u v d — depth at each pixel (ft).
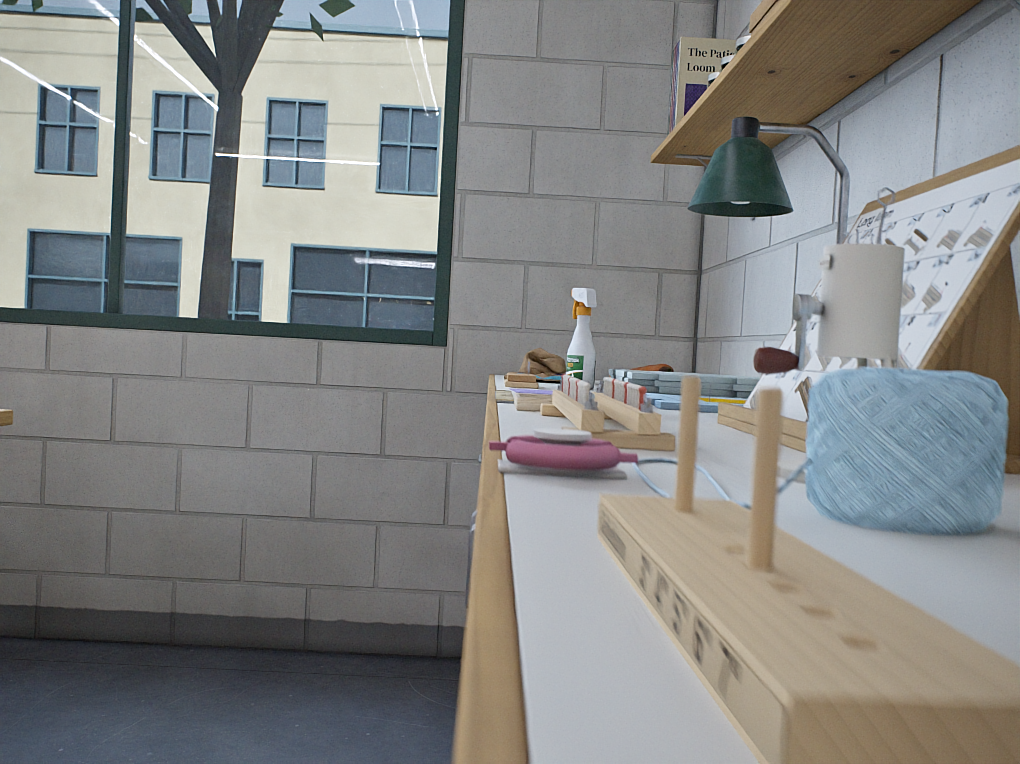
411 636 9.620
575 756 0.654
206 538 9.550
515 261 9.520
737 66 5.246
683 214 9.524
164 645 9.585
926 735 0.613
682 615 0.887
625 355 9.561
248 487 9.539
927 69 4.646
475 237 9.496
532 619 0.978
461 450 9.565
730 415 3.862
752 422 3.536
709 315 9.057
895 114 4.998
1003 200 2.762
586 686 0.791
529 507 1.664
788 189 6.783
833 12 4.364
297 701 8.310
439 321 9.519
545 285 9.525
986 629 1.035
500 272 9.513
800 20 4.489
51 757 6.985
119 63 9.689
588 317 6.958
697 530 1.167
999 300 2.820
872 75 5.275
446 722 8.029
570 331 9.554
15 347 9.451
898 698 0.612
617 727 0.708
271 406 9.516
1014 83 3.843
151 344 9.475
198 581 9.572
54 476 9.502
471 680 0.792
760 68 5.260
